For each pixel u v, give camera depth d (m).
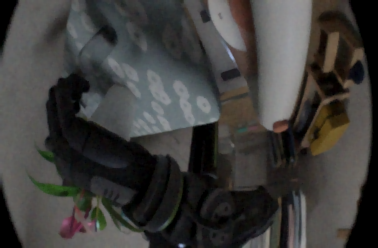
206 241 0.084
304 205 0.590
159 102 0.270
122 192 0.072
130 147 0.079
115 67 0.212
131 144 0.086
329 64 0.401
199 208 0.098
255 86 0.103
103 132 0.064
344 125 0.289
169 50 0.172
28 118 0.141
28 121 0.144
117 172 0.070
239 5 0.064
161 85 0.230
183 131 1.422
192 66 0.186
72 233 0.101
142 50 0.178
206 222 0.081
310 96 0.770
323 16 0.303
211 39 0.165
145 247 1.066
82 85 0.074
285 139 1.163
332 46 0.297
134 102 0.269
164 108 0.283
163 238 0.435
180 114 0.288
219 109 0.250
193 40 0.158
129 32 0.155
